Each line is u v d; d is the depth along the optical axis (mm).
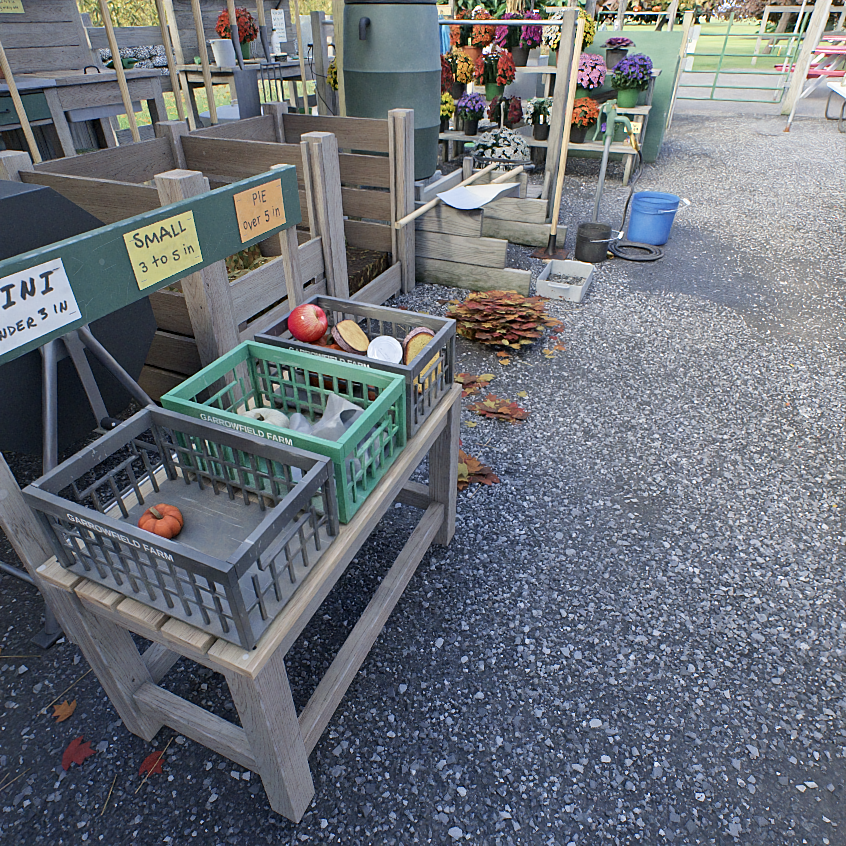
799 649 1348
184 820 1061
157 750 1163
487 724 1201
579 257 3462
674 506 1741
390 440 1085
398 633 1383
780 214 4307
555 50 5180
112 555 907
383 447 1059
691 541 1625
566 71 3571
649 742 1175
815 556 1580
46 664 1317
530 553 1581
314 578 887
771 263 3453
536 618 1417
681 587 1494
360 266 2814
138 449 1972
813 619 1415
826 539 1630
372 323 2780
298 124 2852
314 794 1095
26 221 1133
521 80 5870
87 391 1279
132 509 991
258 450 901
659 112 5523
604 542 1617
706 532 1652
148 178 2269
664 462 1911
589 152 5952
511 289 2999
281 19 6020
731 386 2305
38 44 3940
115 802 1086
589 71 4868
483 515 1705
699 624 1403
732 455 1939
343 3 3349
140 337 1453
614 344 2597
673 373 2386
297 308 1238
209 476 999
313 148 2059
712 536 1639
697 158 6001
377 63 3095
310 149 2091
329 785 1110
